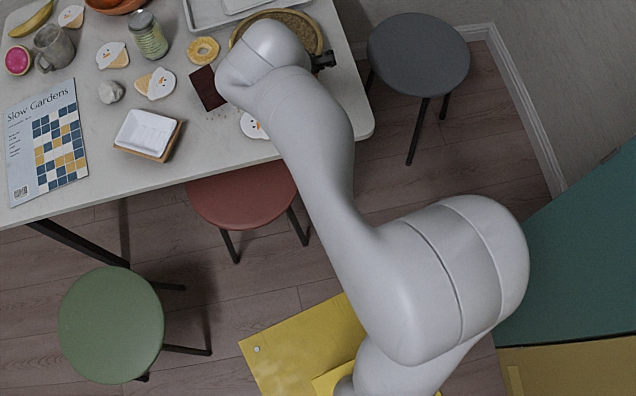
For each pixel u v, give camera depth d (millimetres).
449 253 256
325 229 315
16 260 1650
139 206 1697
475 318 257
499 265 257
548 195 1640
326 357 1488
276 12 987
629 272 671
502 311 267
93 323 1117
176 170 926
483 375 1453
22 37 1077
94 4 1058
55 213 920
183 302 1578
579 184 786
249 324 1546
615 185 676
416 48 1333
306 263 1604
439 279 249
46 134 966
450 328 251
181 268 1616
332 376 917
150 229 1667
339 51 999
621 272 695
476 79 1808
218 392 1477
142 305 1126
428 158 1707
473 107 1767
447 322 249
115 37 1048
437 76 1297
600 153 1298
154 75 990
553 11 1340
